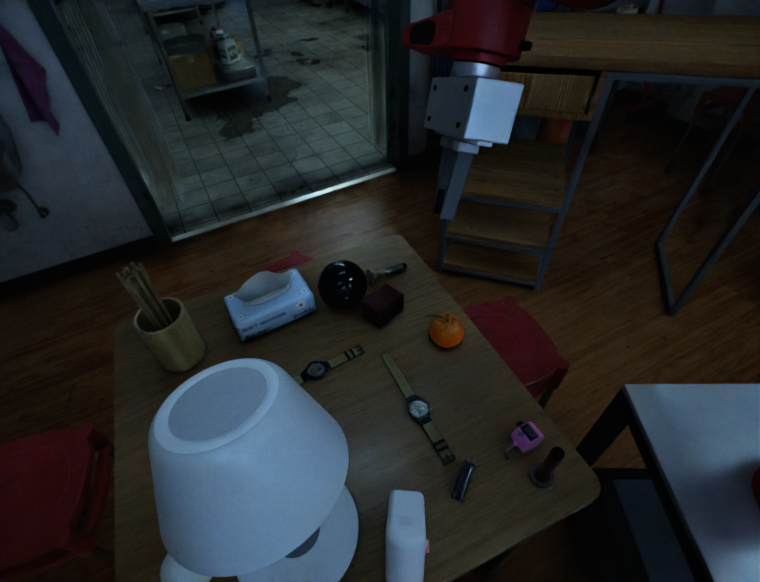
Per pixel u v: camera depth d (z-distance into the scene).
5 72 1.584
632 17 1.475
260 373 0.402
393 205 2.464
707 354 1.643
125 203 2.091
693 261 1.999
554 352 1.138
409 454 0.693
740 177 2.392
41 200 1.916
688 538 0.678
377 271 0.964
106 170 1.956
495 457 0.681
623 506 1.002
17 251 2.010
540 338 1.175
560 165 1.777
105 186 1.999
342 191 2.600
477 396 0.759
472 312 1.256
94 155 1.894
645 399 0.829
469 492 0.647
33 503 0.944
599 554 1.023
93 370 1.767
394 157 2.708
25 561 0.885
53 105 1.712
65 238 2.070
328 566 0.575
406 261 1.020
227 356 0.855
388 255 1.040
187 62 3.265
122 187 2.036
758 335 1.689
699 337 1.699
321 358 0.837
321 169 2.799
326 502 0.378
